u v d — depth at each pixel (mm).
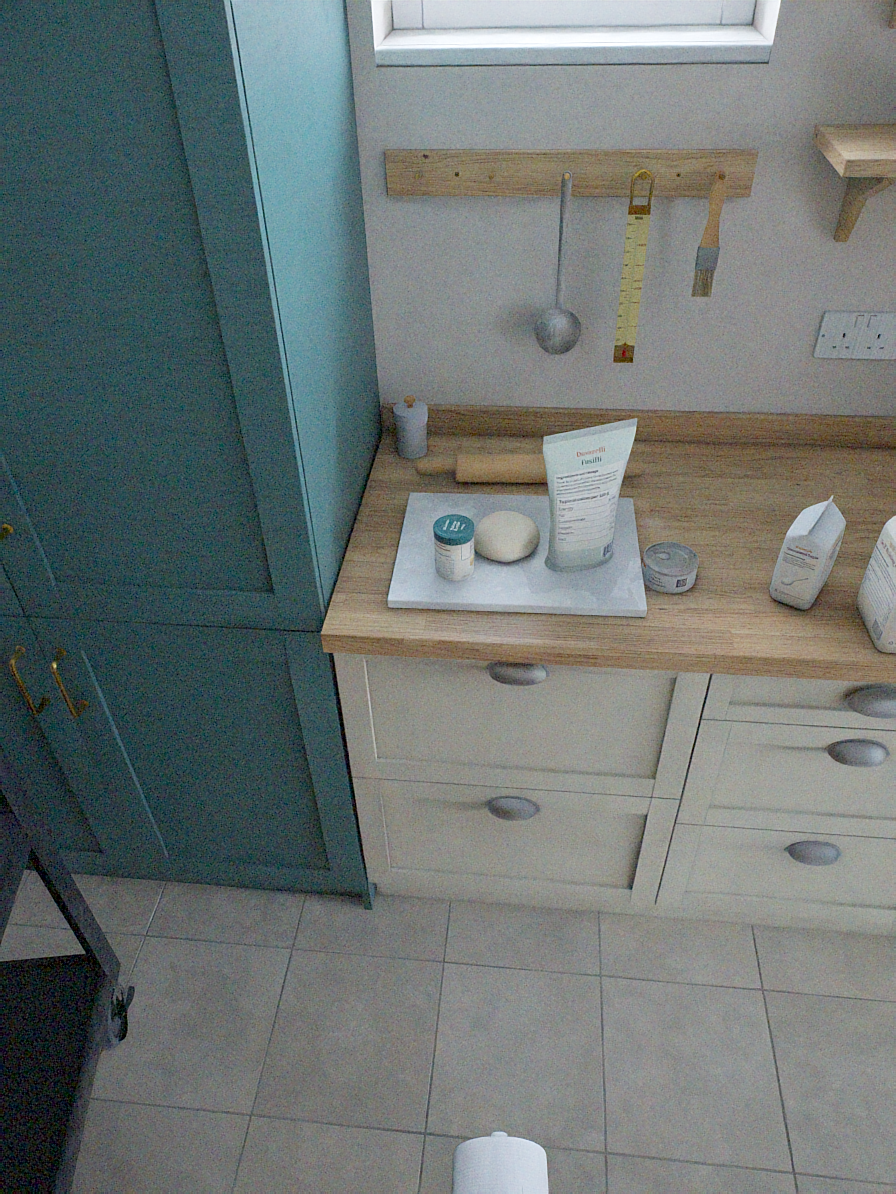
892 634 1239
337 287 1353
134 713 1582
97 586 1375
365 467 1645
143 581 1366
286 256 1080
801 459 1669
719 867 1706
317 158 1201
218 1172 1592
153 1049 1758
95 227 1008
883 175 1221
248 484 1223
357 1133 1634
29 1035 1594
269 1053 1747
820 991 1812
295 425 1162
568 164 1423
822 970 1845
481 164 1436
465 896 1969
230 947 1917
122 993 1756
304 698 1495
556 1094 1676
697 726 1456
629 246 1458
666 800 1574
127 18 868
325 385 1308
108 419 1177
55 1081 1533
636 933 1918
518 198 1482
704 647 1290
